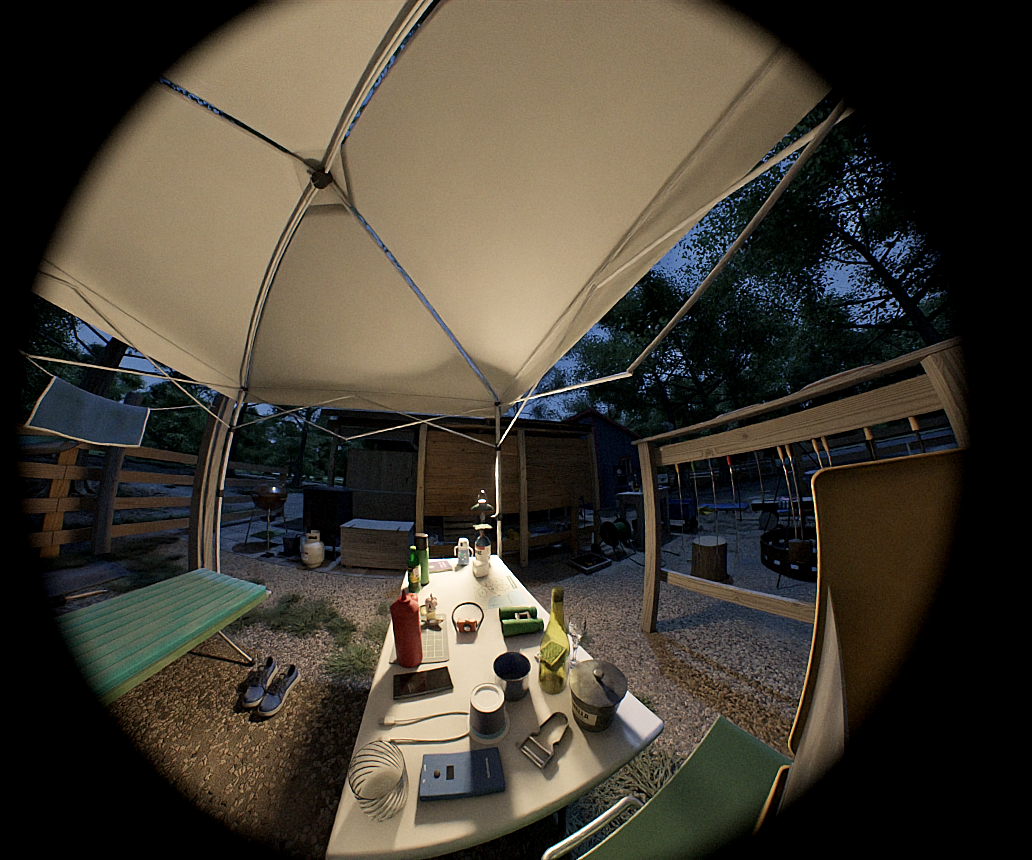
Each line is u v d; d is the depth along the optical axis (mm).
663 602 1079
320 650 651
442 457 2569
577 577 1905
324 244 621
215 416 763
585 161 261
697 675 385
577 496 2693
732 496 3681
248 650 398
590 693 180
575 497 2680
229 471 7601
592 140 210
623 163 231
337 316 925
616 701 151
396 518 4348
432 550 2201
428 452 2534
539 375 1000
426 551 832
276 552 1671
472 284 786
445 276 795
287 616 798
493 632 481
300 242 568
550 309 762
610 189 302
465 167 358
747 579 842
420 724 165
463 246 629
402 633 338
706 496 4646
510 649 401
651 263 349
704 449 857
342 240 638
